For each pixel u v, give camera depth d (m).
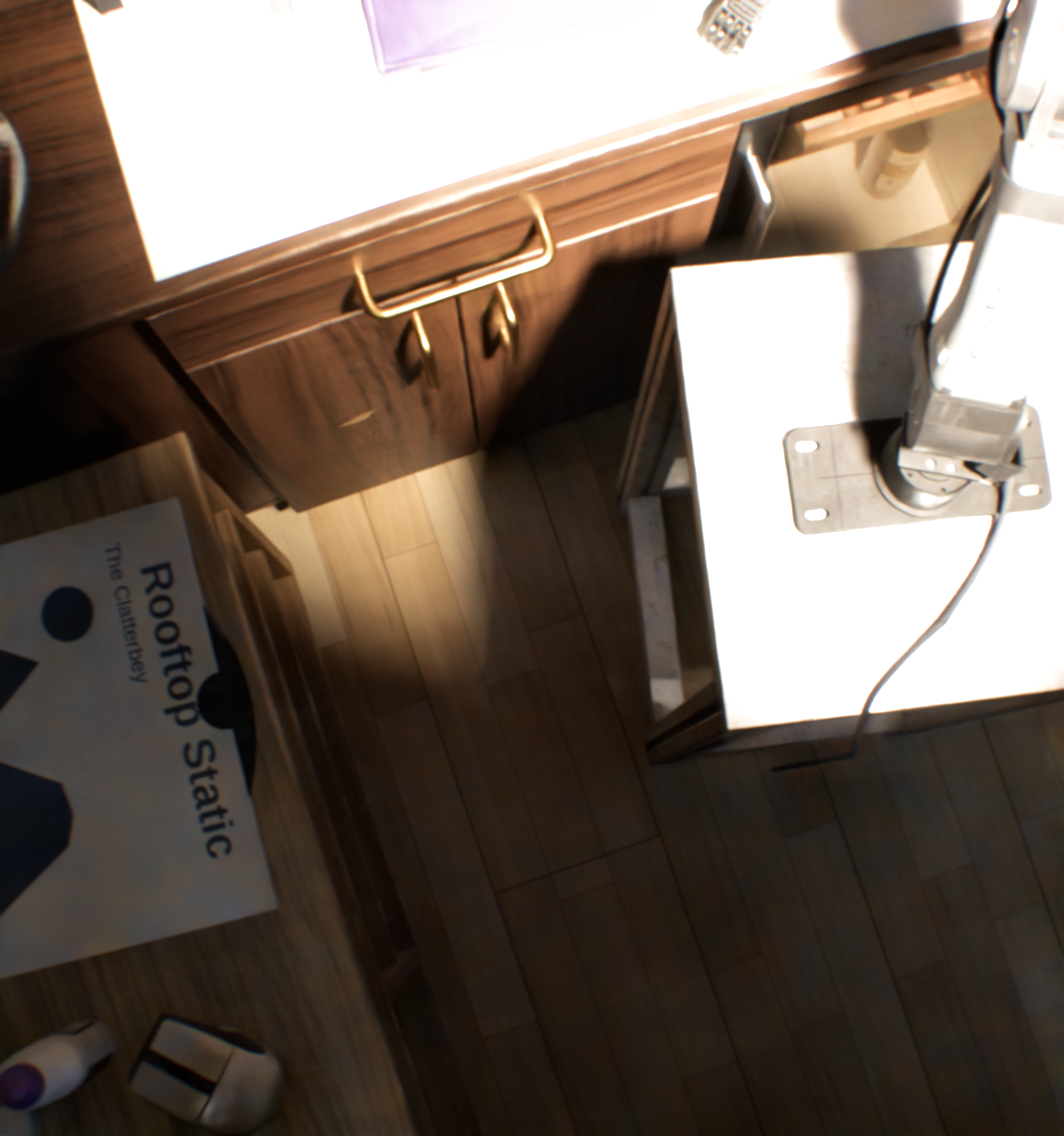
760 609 1.155
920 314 1.187
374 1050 1.195
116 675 1.228
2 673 1.227
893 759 1.946
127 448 1.497
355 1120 1.188
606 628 1.966
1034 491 1.169
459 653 1.961
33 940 1.198
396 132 1.130
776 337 1.183
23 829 1.210
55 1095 1.085
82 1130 1.184
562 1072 1.890
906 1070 1.893
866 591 1.157
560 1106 1.884
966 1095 1.889
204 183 1.123
